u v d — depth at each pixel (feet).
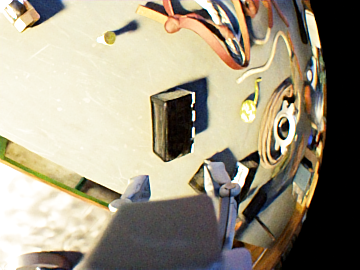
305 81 0.723
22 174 1.529
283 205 1.106
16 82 0.968
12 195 1.575
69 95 0.967
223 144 0.970
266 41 0.779
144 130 0.982
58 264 1.579
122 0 0.853
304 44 0.622
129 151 1.011
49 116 0.994
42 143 1.025
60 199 1.563
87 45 0.912
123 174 1.042
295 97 0.700
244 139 0.952
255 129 0.928
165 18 0.797
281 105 0.856
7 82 0.970
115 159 1.025
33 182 1.539
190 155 0.998
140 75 0.924
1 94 0.984
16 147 4.394
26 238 1.675
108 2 0.861
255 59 0.826
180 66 0.897
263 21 0.749
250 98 0.888
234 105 0.911
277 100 0.772
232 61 0.650
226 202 0.182
